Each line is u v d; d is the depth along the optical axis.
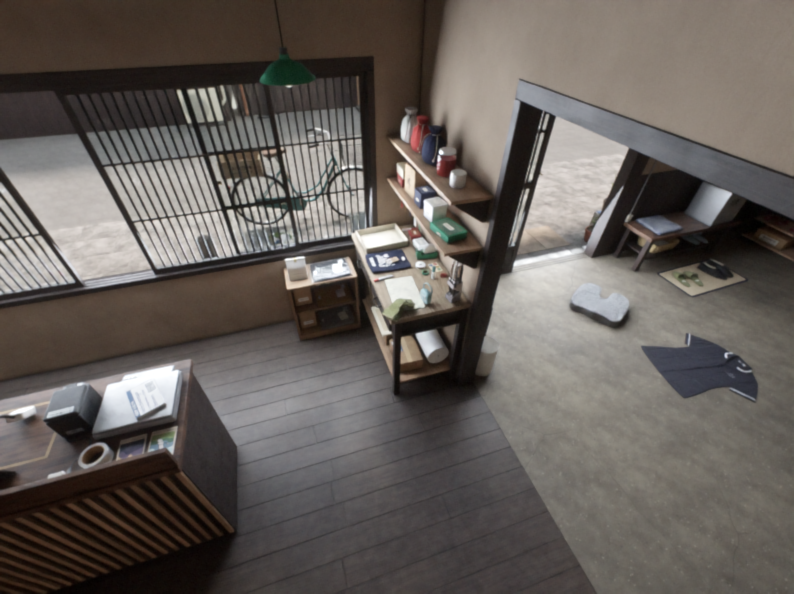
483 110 1.724
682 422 2.536
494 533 2.029
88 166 5.975
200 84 2.011
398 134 2.473
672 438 2.448
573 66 1.186
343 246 2.939
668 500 2.158
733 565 1.919
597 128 1.141
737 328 3.216
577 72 1.176
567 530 2.040
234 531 2.027
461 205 1.787
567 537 2.015
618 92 1.055
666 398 2.680
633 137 1.034
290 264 2.702
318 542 1.996
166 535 1.818
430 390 2.730
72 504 1.398
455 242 2.017
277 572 1.895
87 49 1.769
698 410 2.606
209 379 2.803
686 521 2.074
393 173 2.669
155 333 2.936
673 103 0.920
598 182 5.503
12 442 1.503
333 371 2.884
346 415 2.574
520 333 3.168
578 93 1.189
